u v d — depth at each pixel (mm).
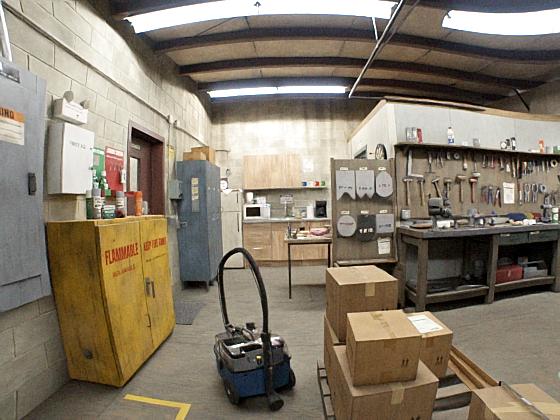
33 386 1344
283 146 6215
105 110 2236
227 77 4727
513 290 3155
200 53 3603
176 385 1743
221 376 1746
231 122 6202
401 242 3448
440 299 2882
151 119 3240
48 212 1580
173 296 3857
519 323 2222
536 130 3487
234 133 6211
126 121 2645
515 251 3561
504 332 2112
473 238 3390
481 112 3490
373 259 3478
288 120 6192
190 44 3049
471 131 3503
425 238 2834
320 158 6218
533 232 2827
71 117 1676
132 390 1599
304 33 3112
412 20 2637
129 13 2106
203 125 5544
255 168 5914
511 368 1589
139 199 2251
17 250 1178
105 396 1482
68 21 1635
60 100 1566
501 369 1598
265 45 3520
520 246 3557
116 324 1622
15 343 1264
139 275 2027
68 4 1636
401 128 3514
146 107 3077
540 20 2139
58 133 1545
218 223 4802
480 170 3489
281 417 1455
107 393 1516
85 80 1885
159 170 3626
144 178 3451
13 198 1164
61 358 1552
